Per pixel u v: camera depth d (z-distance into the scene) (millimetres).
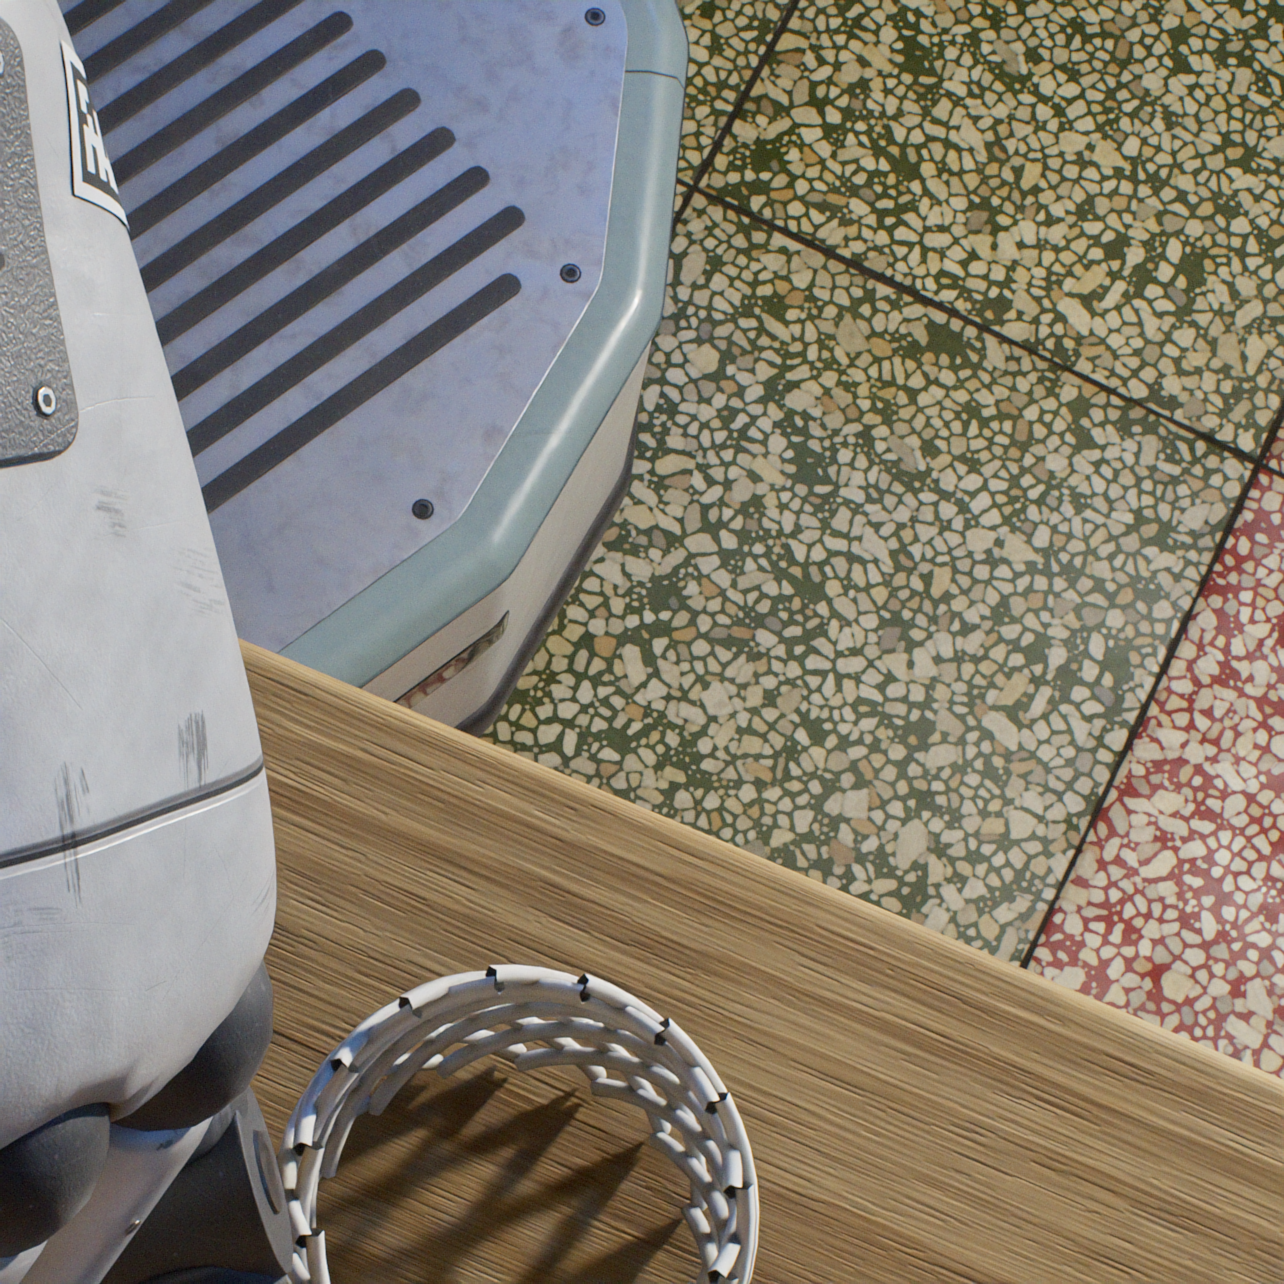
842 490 1592
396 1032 577
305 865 643
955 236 1628
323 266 1328
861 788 1554
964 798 1554
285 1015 635
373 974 638
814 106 1644
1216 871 1548
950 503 1592
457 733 651
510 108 1349
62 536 309
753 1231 571
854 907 644
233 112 1345
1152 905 1543
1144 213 1634
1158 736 1565
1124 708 1568
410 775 648
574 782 650
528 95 1350
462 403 1315
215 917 326
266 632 1288
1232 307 1623
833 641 1572
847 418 1601
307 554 1297
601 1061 618
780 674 1567
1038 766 1559
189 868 322
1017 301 1620
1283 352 1617
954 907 1540
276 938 639
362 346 1320
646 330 1336
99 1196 346
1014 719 1565
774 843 1546
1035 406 1606
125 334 320
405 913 641
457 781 648
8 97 304
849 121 1643
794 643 1571
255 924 333
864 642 1572
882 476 1594
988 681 1569
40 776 304
